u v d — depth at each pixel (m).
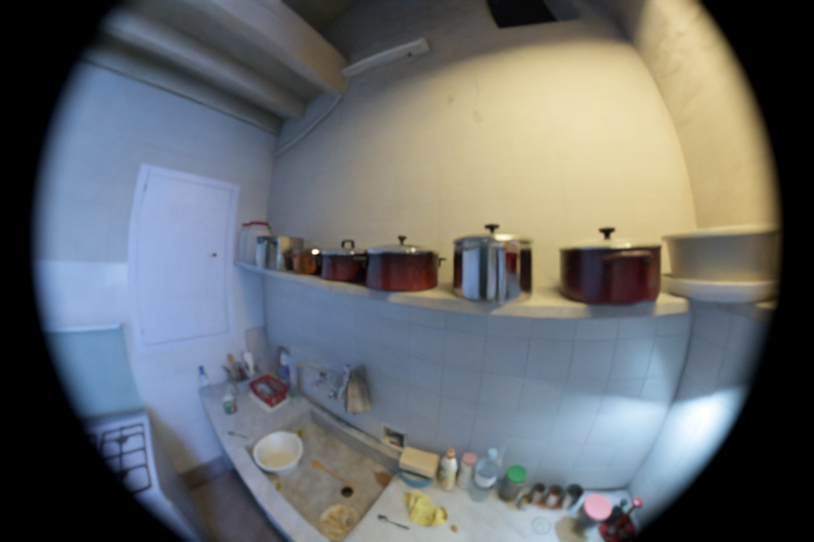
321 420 0.905
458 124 0.715
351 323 0.892
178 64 0.576
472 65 0.692
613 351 0.397
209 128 0.952
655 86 0.323
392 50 0.836
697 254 0.170
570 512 0.225
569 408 0.430
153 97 0.550
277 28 0.596
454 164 0.717
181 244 0.844
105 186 0.402
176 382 0.657
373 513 0.363
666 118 0.319
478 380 0.600
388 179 0.856
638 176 0.400
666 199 0.346
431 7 0.828
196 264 0.928
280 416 0.821
